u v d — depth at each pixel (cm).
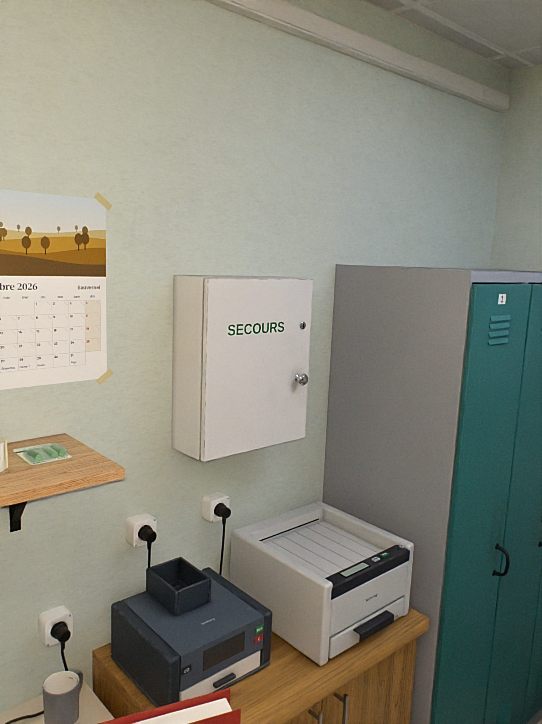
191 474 168.1
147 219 147.3
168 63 144.8
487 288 162.2
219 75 154.7
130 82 139.1
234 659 142.8
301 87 173.6
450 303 164.1
